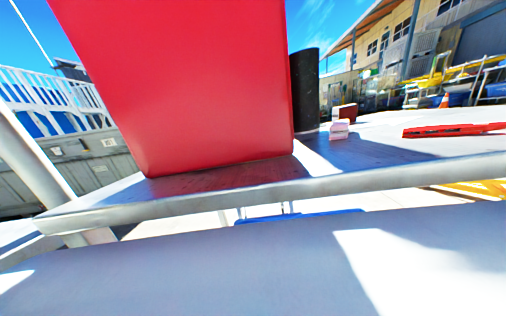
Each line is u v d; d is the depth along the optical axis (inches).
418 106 205.98
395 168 6.26
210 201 7.18
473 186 51.29
